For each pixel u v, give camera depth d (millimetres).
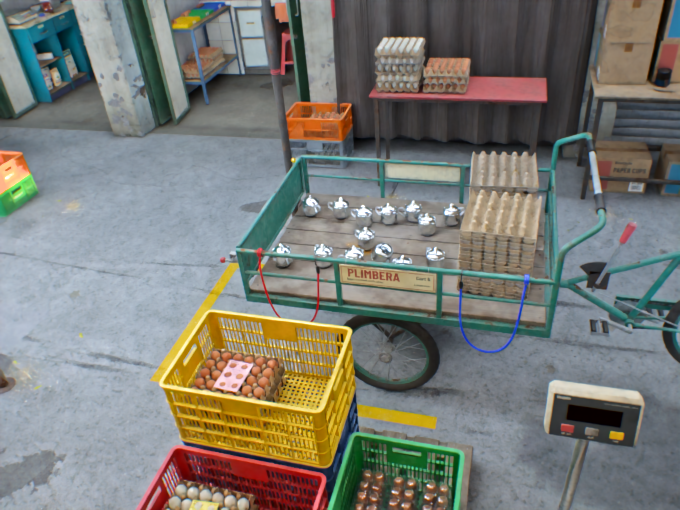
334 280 2516
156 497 2113
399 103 4831
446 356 3080
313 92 4993
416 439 2523
